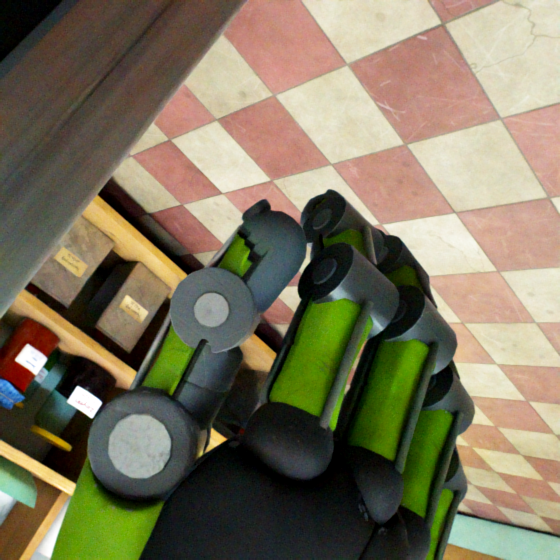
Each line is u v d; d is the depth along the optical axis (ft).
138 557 0.397
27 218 1.103
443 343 0.507
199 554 0.381
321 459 0.405
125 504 0.413
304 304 0.457
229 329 0.430
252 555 0.382
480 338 5.518
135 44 1.268
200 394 0.430
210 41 1.394
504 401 6.300
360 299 0.454
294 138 4.438
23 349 5.609
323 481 0.406
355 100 3.880
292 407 0.411
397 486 0.440
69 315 6.961
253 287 0.436
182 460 0.416
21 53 1.110
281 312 6.969
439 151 3.913
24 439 6.556
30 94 1.121
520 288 4.679
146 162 5.625
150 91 1.284
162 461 0.415
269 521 0.386
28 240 1.102
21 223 1.096
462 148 3.808
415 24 3.258
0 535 6.199
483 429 7.099
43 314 5.465
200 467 0.411
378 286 0.462
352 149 4.258
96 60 1.209
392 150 4.096
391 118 3.870
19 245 1.091
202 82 4.389
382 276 0.475
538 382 5.690
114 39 1.238
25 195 1.103
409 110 3.752
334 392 0.419
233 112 4.510
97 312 6.297
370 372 0.483
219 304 0.430
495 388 6.158
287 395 0.418
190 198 5.797
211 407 0.441
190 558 0.382
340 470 0.420
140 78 1.270
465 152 3.824
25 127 1.111
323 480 0.406
